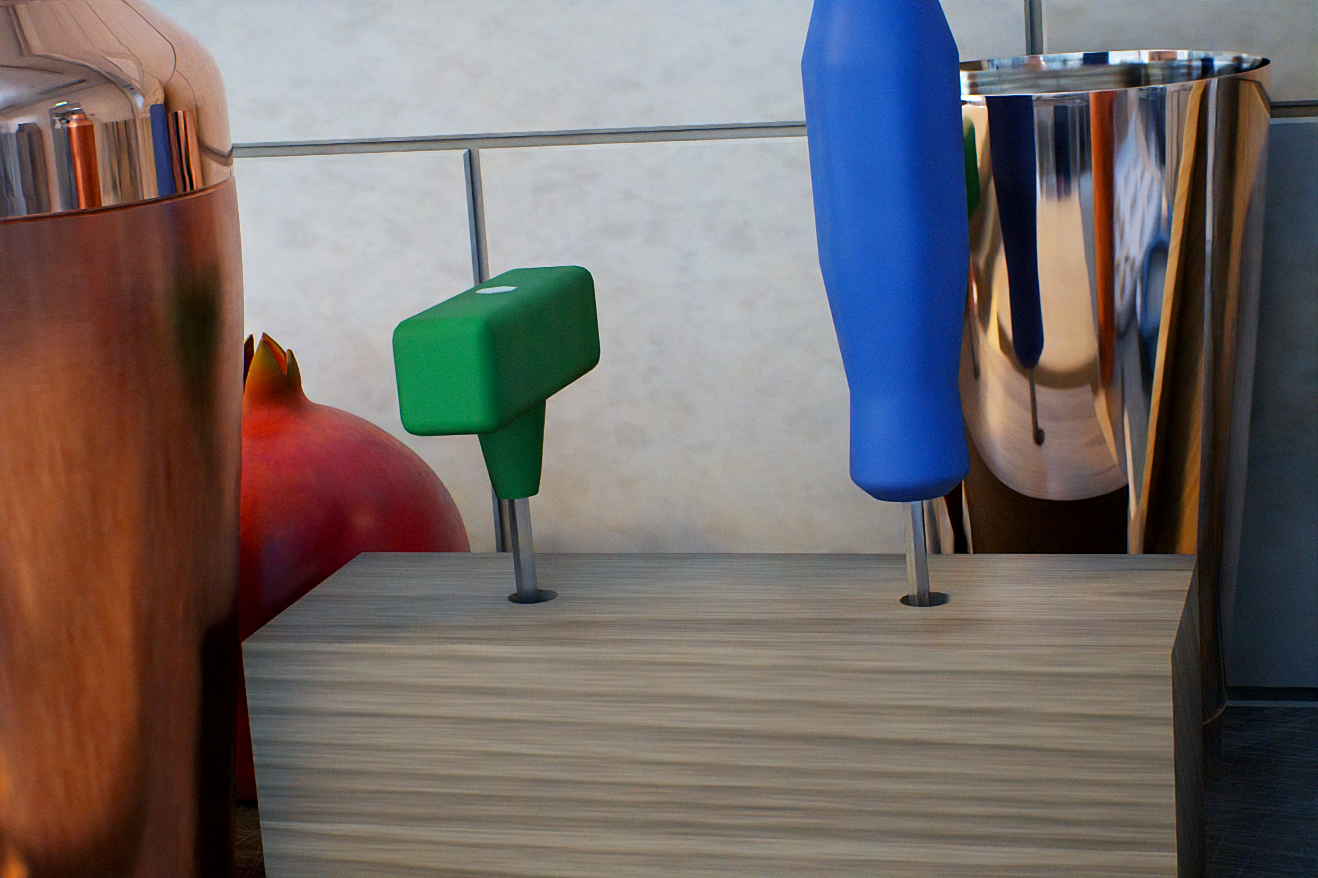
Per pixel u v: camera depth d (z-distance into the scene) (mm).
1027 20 681
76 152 522
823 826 544
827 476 721
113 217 528
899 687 533
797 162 704
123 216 529
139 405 539
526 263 729
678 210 715
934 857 539
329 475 646
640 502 737
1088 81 665
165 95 534
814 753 541
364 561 625
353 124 733
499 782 560
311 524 636
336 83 731
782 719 541
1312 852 600
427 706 560
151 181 533
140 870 567
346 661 562
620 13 707
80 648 548
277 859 577
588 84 713
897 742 536
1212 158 589
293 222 743
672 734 547
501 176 725
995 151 585
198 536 558
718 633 551
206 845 578
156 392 541
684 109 708
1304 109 670
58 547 540
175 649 559
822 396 717
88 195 525
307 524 636
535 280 587
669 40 705
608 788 554
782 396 719
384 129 731
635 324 725
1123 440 599
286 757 571
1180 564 576
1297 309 680
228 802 586
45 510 537
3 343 525
